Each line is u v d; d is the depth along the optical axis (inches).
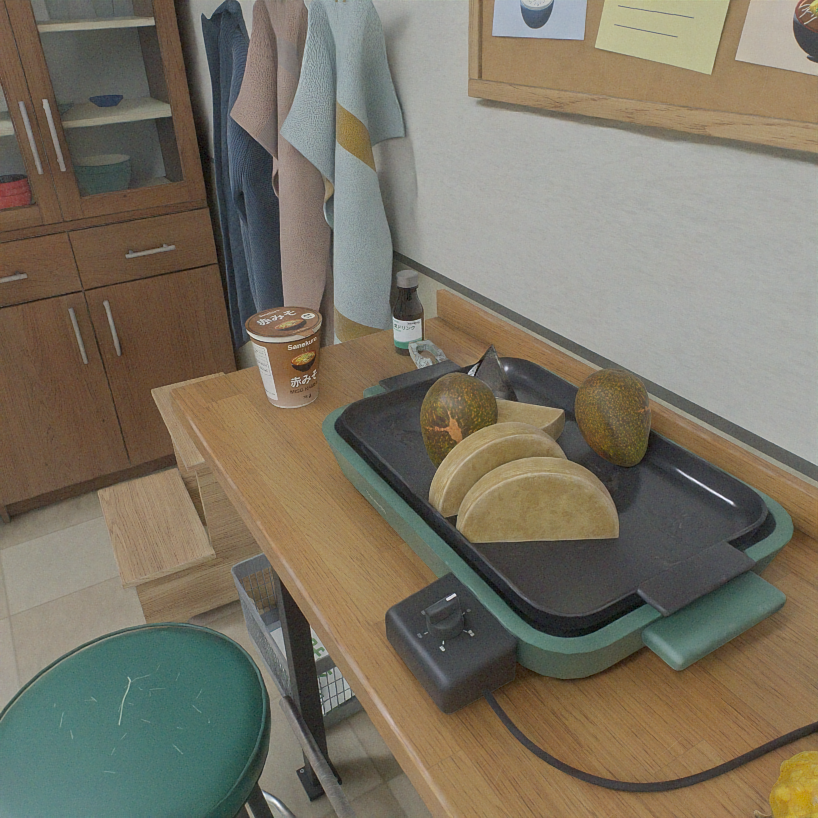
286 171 52.47
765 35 23.83
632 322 33.73
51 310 79.01
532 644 20.31
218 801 30.38
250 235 61.85
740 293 28.32
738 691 21.73
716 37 25.34
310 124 44.37
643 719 21.04
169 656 36.56
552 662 20.70
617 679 22.26
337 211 46.26
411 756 20.39
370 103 46.44
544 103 33.32
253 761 32.08
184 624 38.73
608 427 27.04
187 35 78.45
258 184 60.47
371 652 23.52
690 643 20.38
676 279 30.82
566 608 21.87
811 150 23.47
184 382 74.53
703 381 31.12
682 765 19.77
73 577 78.76
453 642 21.03
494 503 23.71
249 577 68.13
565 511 23.89
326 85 43.90
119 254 80.17
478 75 36.93
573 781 19.49
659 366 33.06
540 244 37.81
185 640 37.44
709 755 19.99
